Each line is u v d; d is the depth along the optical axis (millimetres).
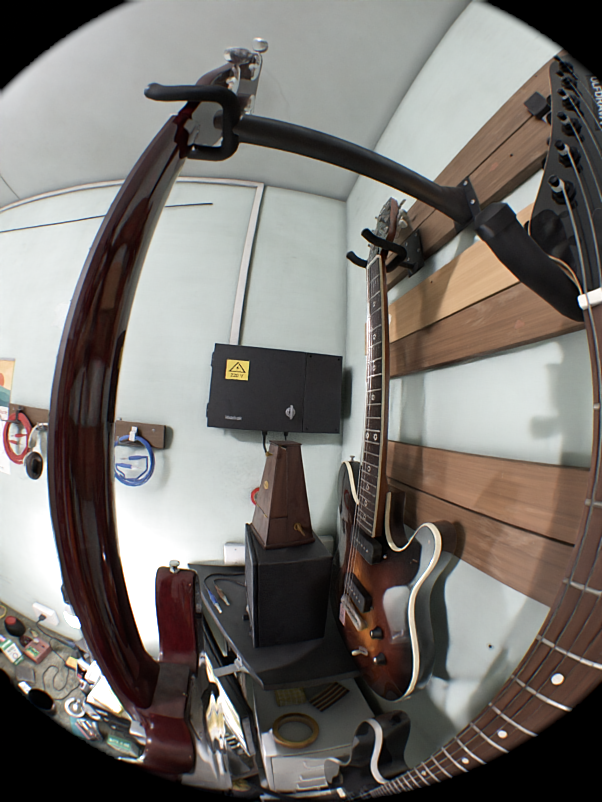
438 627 267
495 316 265
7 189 442
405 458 437
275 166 759
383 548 318
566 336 182
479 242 281
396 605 251
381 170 215
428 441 408
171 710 68
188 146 144
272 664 309
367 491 359
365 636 284
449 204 262
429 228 391
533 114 117
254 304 793
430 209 382
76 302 96
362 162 204
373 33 224
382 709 269
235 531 695
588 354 157
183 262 753
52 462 84
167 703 74
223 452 719
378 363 375
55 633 401
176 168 140
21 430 547
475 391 316
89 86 238
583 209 52
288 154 702
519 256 66
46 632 371
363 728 105
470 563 245
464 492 289
